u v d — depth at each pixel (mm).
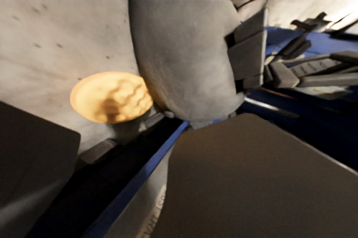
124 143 285
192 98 124
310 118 514
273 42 402
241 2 2084
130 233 84
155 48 88
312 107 495
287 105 541
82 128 130
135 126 269
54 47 67
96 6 70
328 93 383
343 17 3507
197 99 123
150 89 152
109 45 92
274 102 562
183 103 141
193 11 66
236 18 82
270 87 520
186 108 150
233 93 115
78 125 122
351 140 345
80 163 177
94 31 78
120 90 120
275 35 387
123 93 128
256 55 75
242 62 84
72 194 312
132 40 102
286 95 511
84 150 162
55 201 193
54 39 65
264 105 419
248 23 62
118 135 224
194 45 77
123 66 119
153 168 140
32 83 69
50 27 60
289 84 82
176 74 100
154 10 70
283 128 535
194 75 96
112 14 80
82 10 66
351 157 330
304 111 523
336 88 364
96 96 98
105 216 90
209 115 155
